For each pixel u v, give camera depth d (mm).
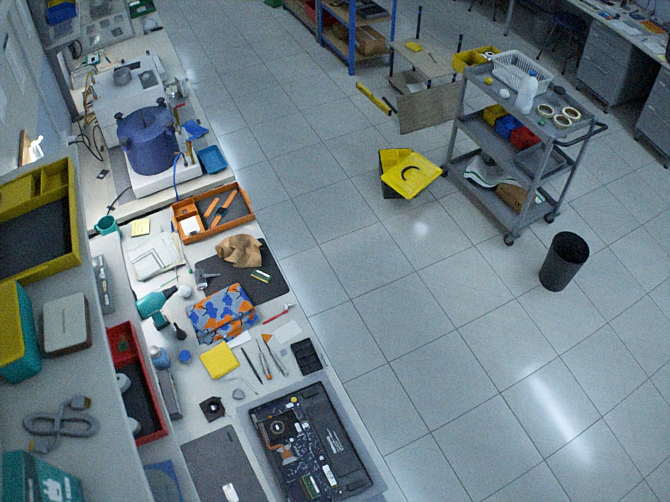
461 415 2162
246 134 3398
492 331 2430
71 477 550
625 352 2315
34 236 849
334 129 3417
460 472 1991
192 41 4317
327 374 1487
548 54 4189
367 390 2251
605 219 2897
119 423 636
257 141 3348
